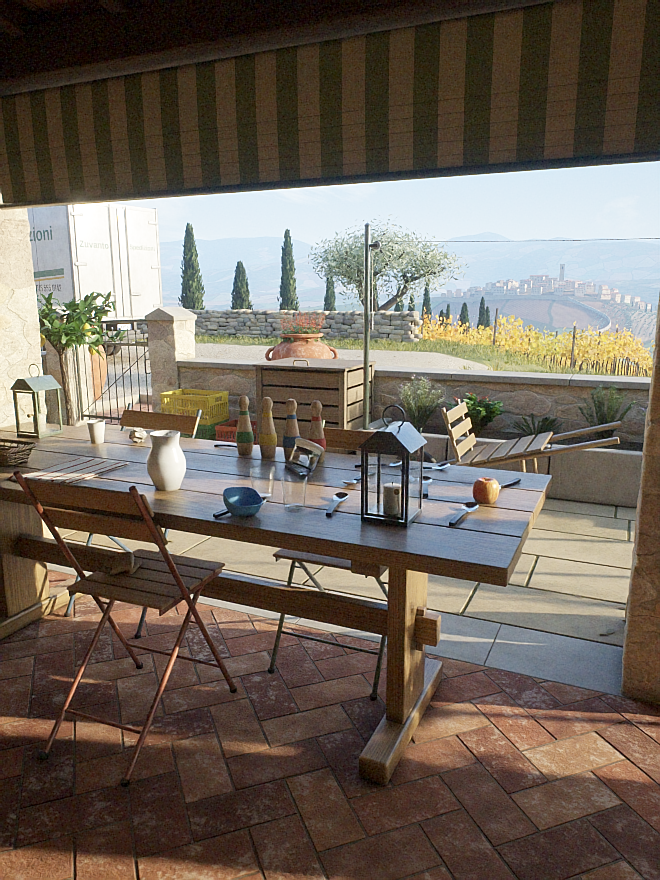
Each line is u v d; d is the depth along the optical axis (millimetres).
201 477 2200
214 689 2334
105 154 2899
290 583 2507
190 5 2513
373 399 5500
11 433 2909
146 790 1860
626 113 2073
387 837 1697
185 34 2544
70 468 2295
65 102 2925
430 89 2289
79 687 2349
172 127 2731
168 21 2563
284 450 2420
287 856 1640
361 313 19579
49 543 2644
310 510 1860
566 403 4925
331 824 1738
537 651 2580
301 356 6749
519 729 2118
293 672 2439
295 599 2206
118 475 2226
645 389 4668
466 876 1582
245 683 2371
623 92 2060
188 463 2384
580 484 4415
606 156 2113
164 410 5929
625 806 1799
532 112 2178
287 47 2482
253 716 2186
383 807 1797
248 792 1850
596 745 2042
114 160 2886
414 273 21468
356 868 1605
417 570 1553
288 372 5108
